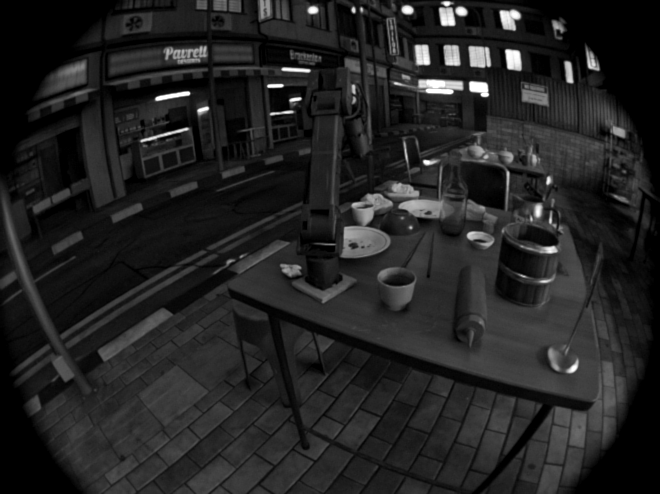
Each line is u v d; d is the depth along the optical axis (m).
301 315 0.546
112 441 0.950
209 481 0.867
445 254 0.708
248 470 0.929
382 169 0.890
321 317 0.537
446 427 1.036
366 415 1.149
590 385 0.299
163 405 1.191
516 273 0.488
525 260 0.468
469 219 0.894
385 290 0.514
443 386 1.230
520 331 0.442
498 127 4.768
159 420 1.112
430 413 1.113
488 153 2.272
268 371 1.409
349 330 0.501
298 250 0.584
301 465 0.954
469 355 0.418
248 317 1.046
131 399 1.202
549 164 4.446
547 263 0.450
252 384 1.334
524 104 4.297
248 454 0.996
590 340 0.378
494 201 1.415
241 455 0.989
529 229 0.544
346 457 0.977
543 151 4.414
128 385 1.283
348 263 0.703
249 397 1.267
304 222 0.582
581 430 0.795
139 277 2.346
